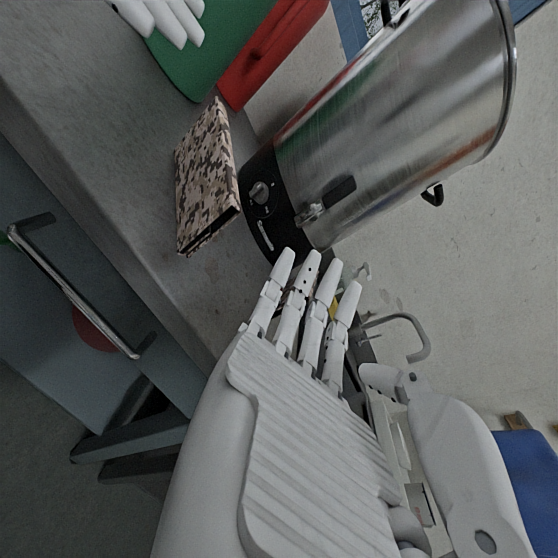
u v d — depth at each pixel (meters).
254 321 0.118
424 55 0.236
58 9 0.172
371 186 0.297
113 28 0.222
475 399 0.899
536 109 0.475
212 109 0.213
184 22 0.123
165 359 0.262
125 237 0.163
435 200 0.356
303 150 0.307
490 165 0.536
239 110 0.503
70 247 0.205
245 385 0.059
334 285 0.150
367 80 0.266
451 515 0.052
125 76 0.216
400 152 0.270
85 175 0.150
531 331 0.717
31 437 0.533
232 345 0.085
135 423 0.457
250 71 0.428
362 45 0.539
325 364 0.130
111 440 0.473
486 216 0.589
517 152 0.515
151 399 0.808
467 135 0.257
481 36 0.216
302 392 0.075
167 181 0.223
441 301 0.730
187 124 0.293
